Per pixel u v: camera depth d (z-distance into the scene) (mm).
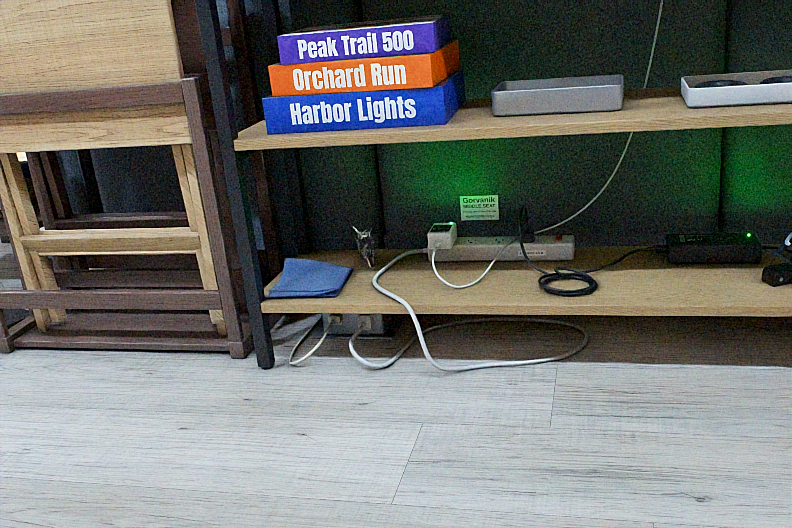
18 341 1651
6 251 2355
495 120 1260
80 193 1812
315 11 1540
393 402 1309
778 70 1260
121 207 1798
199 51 1458
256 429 1271
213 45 1271
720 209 1537
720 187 1534
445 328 1557
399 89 1264
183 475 1170
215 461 1197
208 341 1555
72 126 1446
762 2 1359
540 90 1250
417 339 1523
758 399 1211
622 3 1410
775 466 1055
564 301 1299
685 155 1473
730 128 1455
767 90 1157
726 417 1174
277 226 1672
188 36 1453
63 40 1392
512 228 1601
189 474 1171
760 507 982
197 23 1441
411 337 1534
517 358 1411
